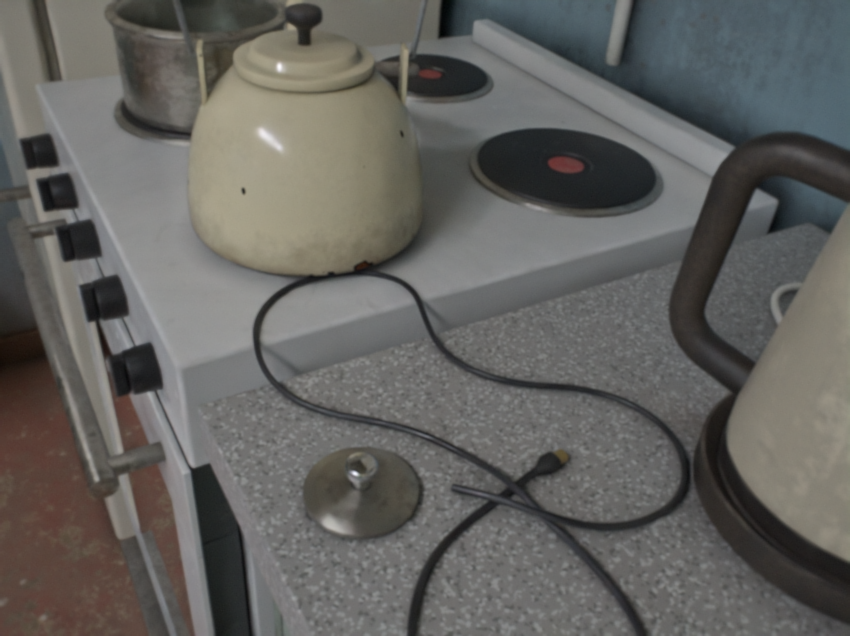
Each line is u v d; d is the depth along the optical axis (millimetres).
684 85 893
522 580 433
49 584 1432
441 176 791
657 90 929
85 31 976
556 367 581
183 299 599
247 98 581
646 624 416
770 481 437
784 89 788
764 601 432
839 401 394
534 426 530
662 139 870
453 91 957
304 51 593
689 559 451
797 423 417
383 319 610
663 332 624
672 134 856
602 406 550
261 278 628
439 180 784
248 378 574
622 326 627
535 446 515
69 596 1415
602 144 858
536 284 678
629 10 919
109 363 595
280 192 579
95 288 669
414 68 726
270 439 505
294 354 584
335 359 608
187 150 801
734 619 422
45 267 1262
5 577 1438
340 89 586
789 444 423
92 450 649
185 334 565
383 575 430
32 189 1052
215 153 591
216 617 729
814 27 746
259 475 481
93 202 713
